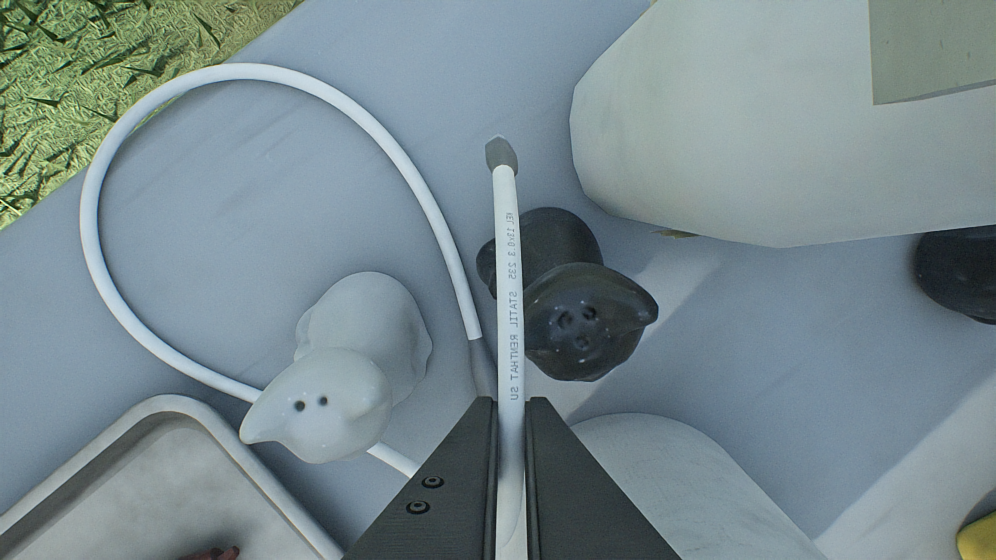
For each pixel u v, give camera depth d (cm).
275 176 28.8
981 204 12.4
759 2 13.3
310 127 28.7
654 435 27.7
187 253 29.1
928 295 29.6
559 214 27.0
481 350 29.1
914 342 30.5
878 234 14.2
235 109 28.5
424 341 28.9
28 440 29.7
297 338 27.5
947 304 28.9
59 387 29.5
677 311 30.0
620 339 19.2
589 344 19.2
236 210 28.9
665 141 15.5
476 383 29.3
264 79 28.0
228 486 30.1
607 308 18.8
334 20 28.2
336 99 28.0
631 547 11.4
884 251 30.0
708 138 14.2
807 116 12.9
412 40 28.4
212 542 30.3
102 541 30.1
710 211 15.3
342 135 28.8
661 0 17.4
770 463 30.9
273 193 28.9
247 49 28.6
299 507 28.7
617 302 18.6
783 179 13.6
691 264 29.8
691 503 21.9
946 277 28.0
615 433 28.1
